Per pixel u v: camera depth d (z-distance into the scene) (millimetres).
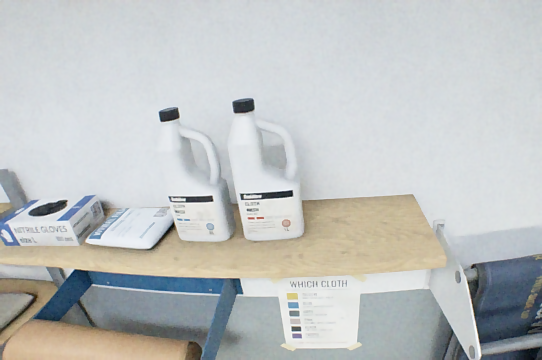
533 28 492
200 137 488
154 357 496
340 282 759
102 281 814
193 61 555
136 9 510
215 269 478
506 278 526
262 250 516
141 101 589
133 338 530
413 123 589
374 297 781
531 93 545
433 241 494
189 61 555
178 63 556
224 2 508
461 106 569
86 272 799
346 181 646
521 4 476
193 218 526
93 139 627
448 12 497
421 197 655
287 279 761
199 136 487
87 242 534
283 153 626
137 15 515
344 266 464
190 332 884
